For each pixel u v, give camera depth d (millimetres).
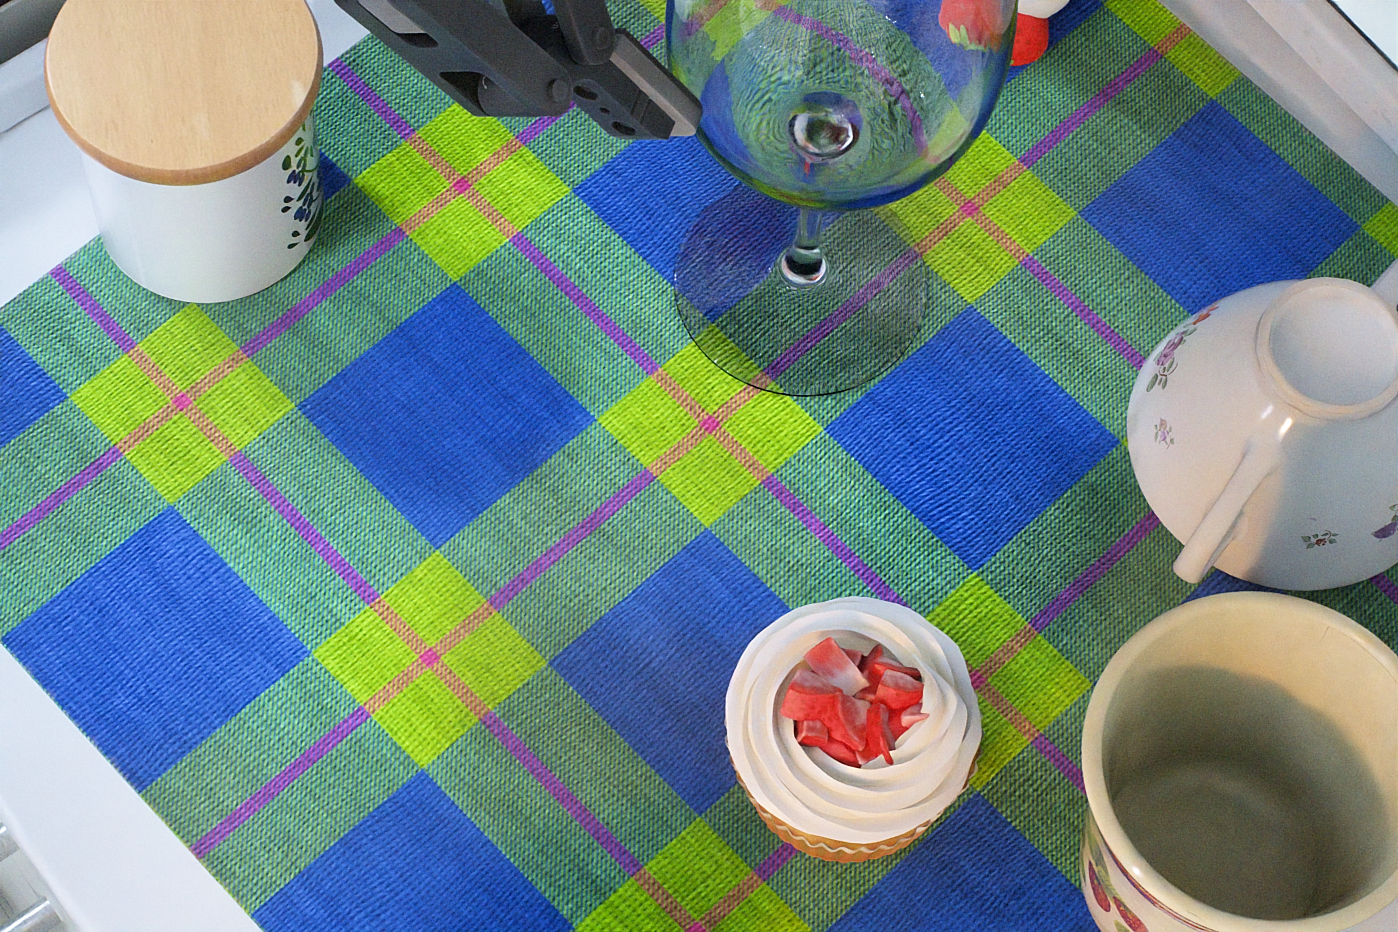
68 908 793
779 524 845
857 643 787
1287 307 820
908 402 864
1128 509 853
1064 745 821
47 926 909
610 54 716
